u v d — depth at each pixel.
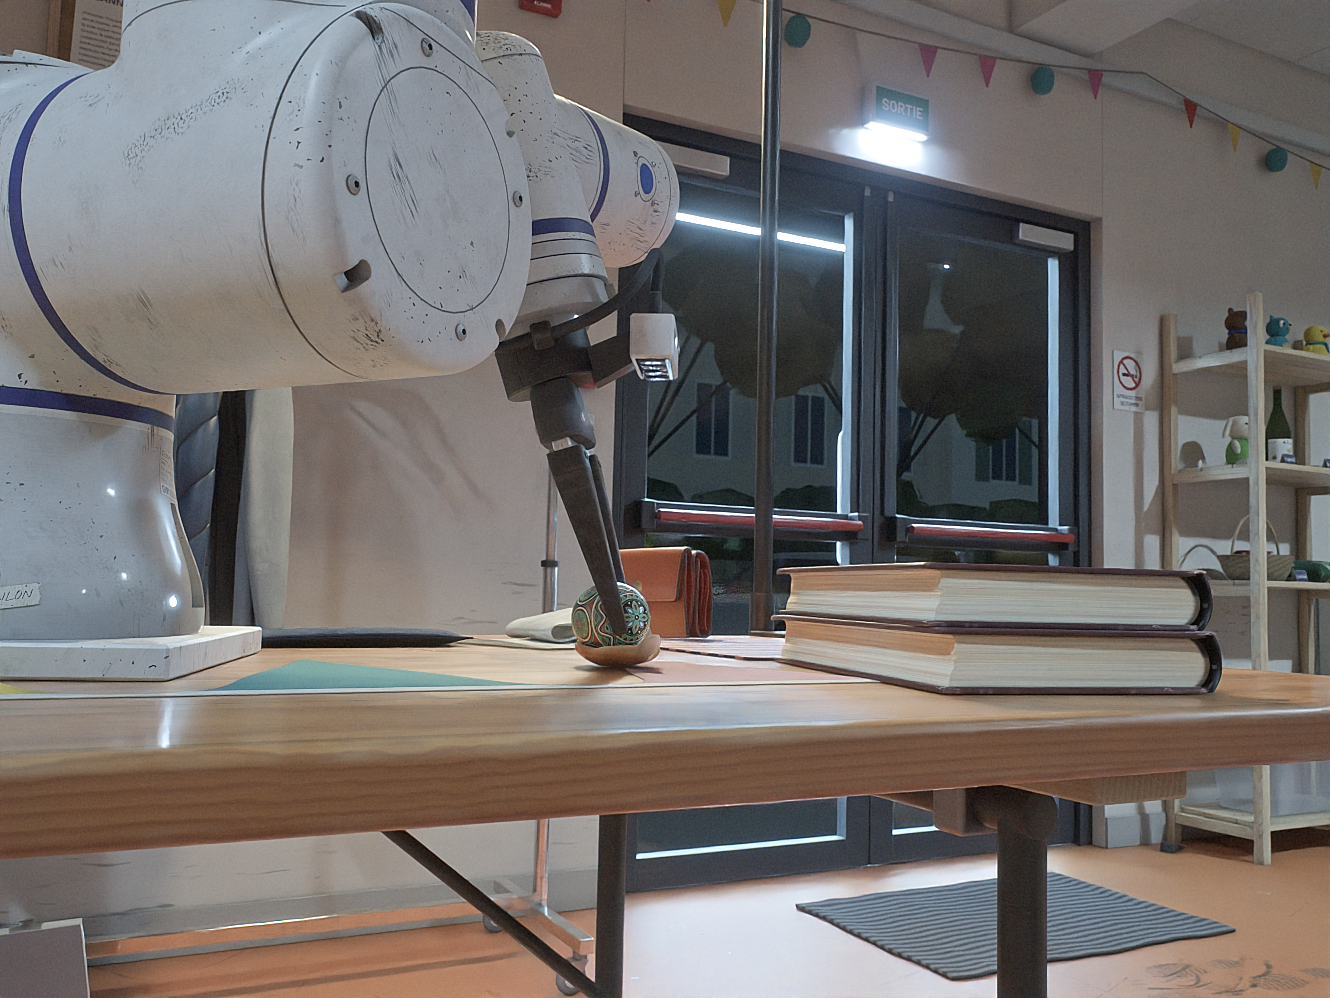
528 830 2.835
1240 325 3.876
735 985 2.352
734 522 3.153
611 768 0.368
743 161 3.316
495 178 0.536
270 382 0.531
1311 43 4.267
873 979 2.409
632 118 3.133
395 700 0.454
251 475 2.032
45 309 0.515
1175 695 0.570
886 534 3.482
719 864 3.156
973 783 0.439
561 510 2.921
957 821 0.600
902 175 3.544
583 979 0.672
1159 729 0.485
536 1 2.926
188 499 1.987
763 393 1.250
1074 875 3.359
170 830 0.308
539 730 0.371
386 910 2.326
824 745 0.406
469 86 0.518
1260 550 3.616
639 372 0.705
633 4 3.096
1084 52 3.854
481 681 0.544
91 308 0.504
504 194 0.543
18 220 0.501
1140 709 0.492
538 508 2.892
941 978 2.426
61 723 0.359
